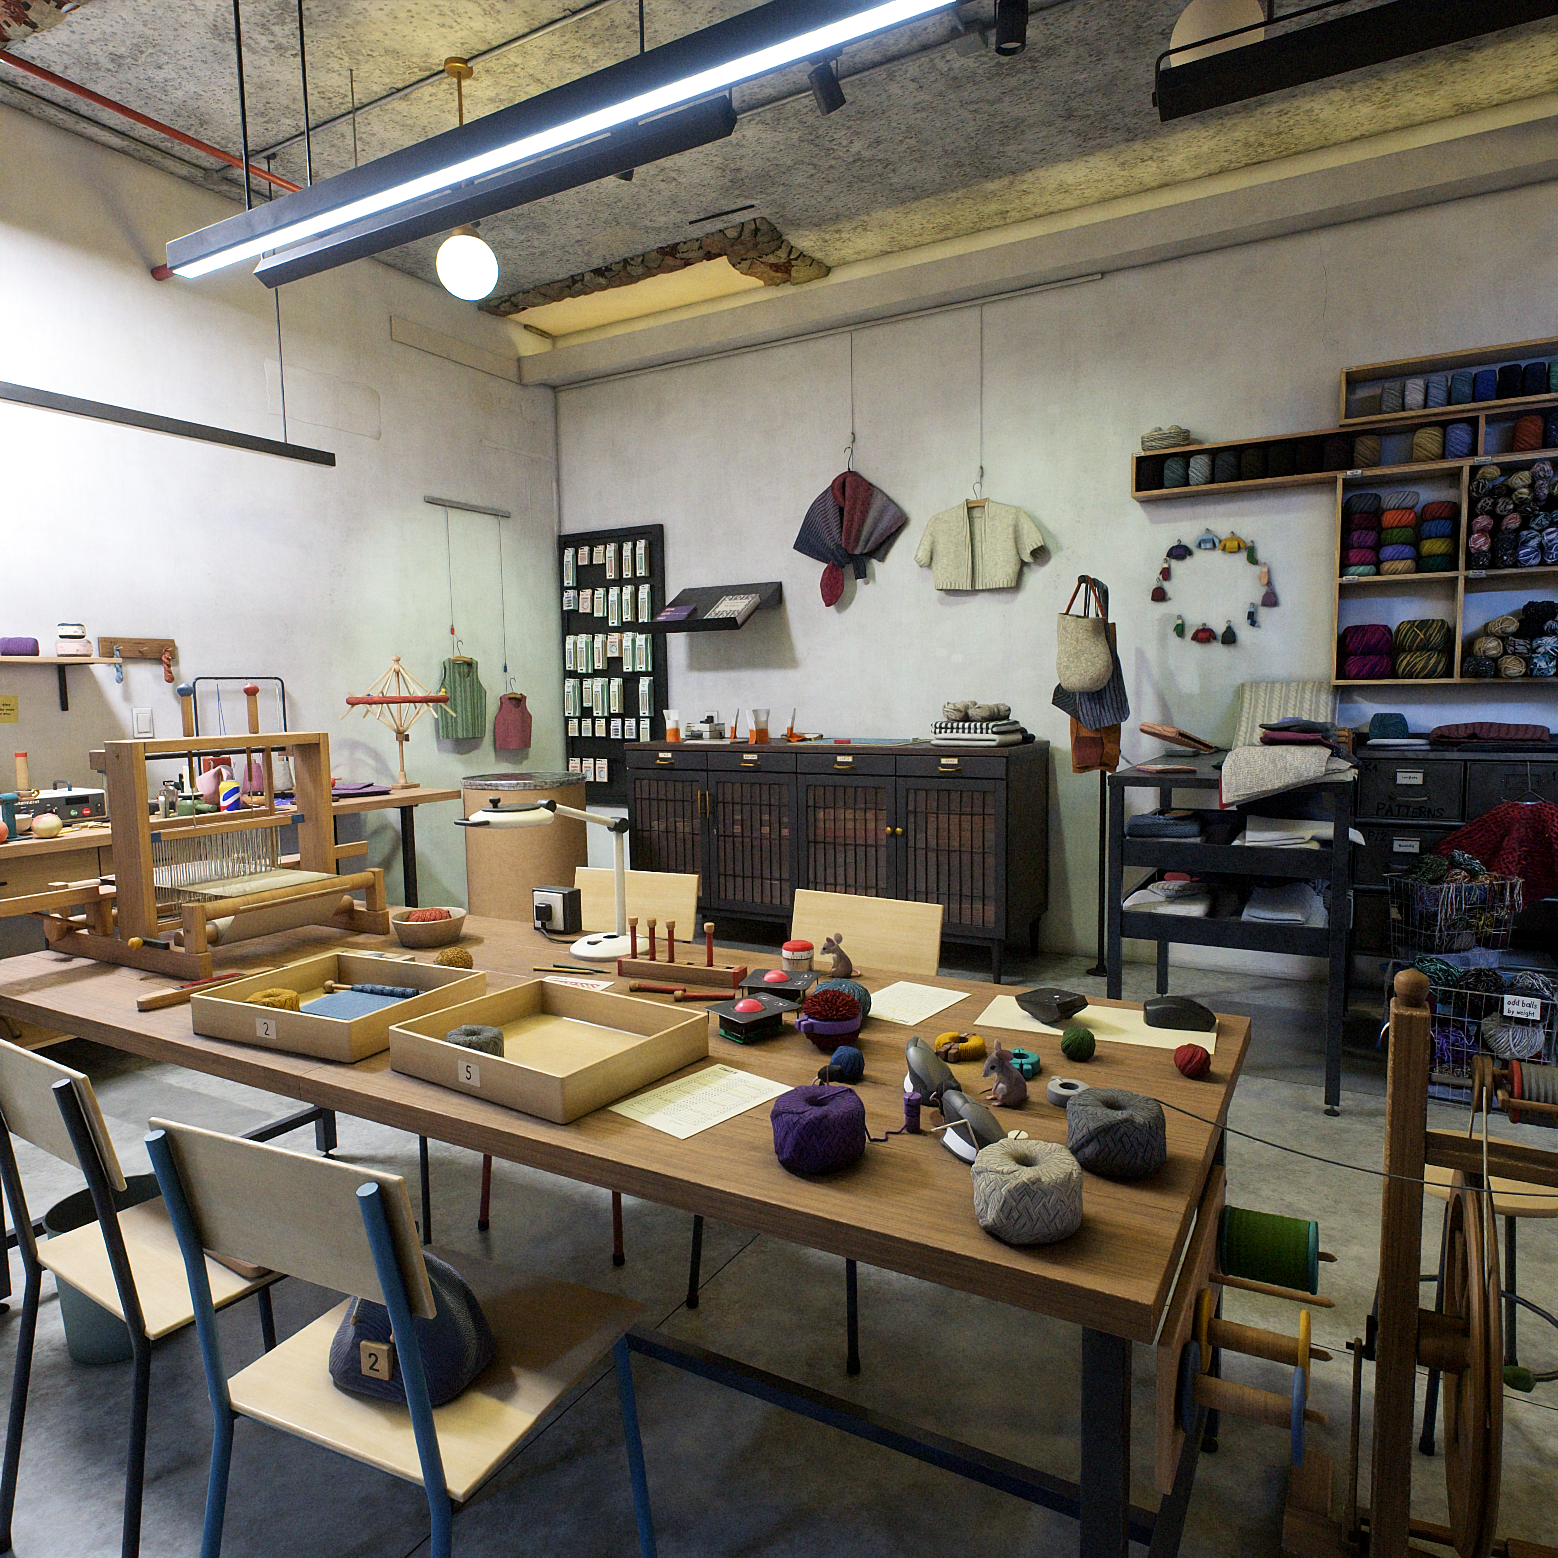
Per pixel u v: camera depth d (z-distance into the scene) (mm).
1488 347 3751
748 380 5502
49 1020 1860
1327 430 4060
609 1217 2531
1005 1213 1009
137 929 2103
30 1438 1806
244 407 4468
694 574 5784
